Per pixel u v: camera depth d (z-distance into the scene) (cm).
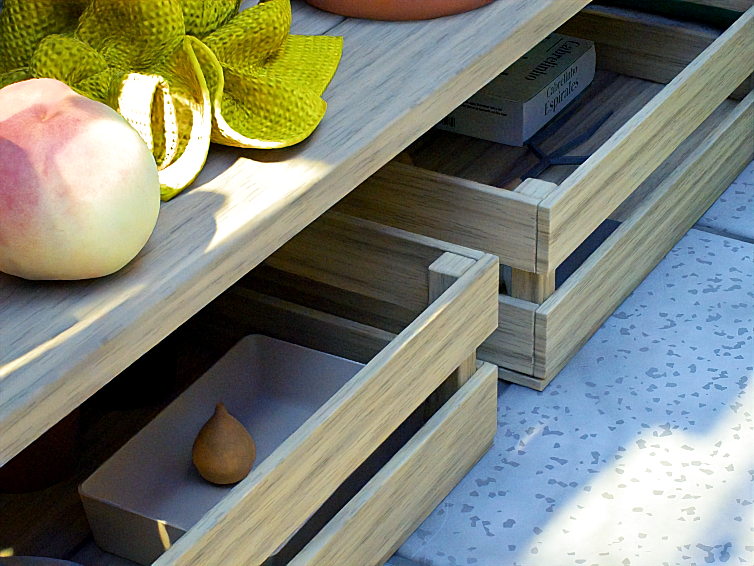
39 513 98.5
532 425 105.6
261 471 81.7
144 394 106.3
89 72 84.9
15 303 72.5
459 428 98.6
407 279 100.6
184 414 101.3
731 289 117.8
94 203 69.7
